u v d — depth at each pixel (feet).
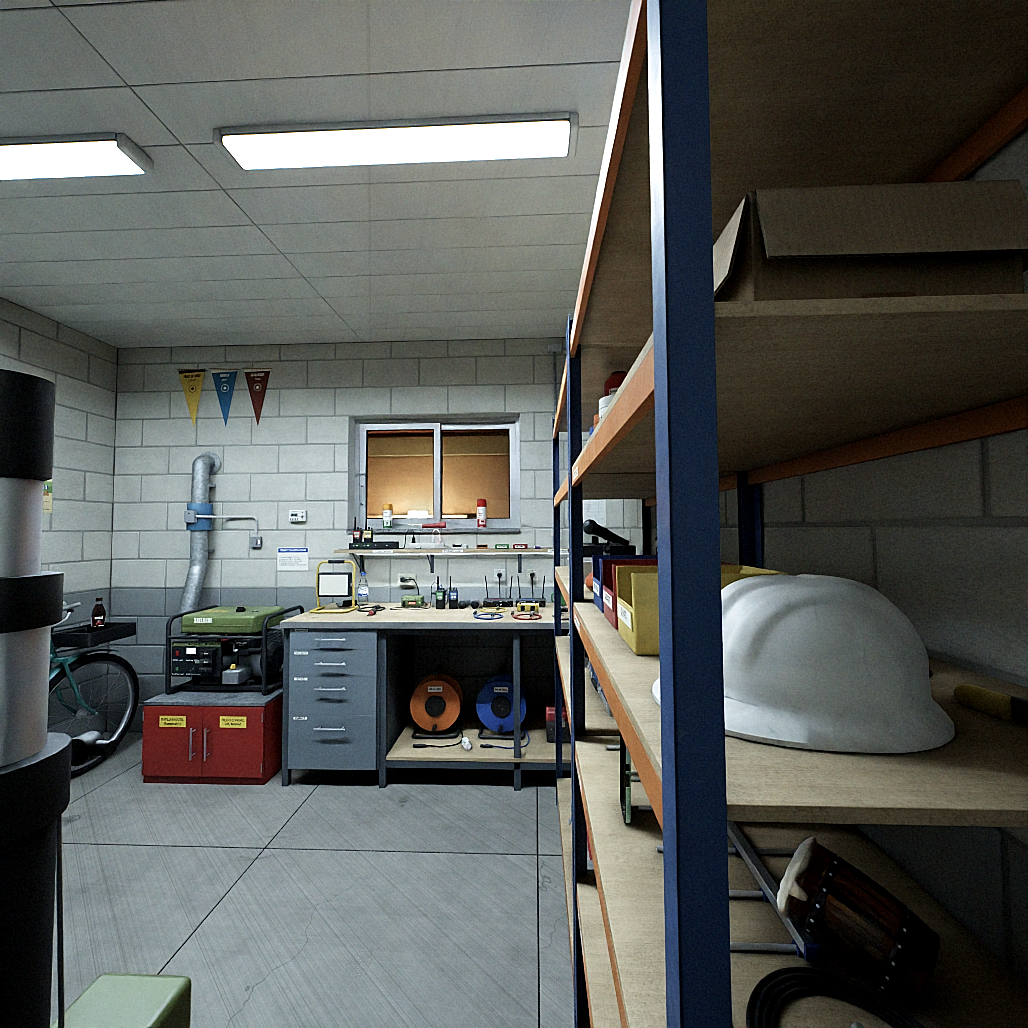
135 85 4.322
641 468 3.709
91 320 9.083
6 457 0.942
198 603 10.134
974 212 1.335
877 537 2.544
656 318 1.136
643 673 1.939
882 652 1.325
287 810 7.231
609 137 1.867
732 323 1.094
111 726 10.103
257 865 6.045
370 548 9.453
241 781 7.970
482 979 4.493
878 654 1.321
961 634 2.046
